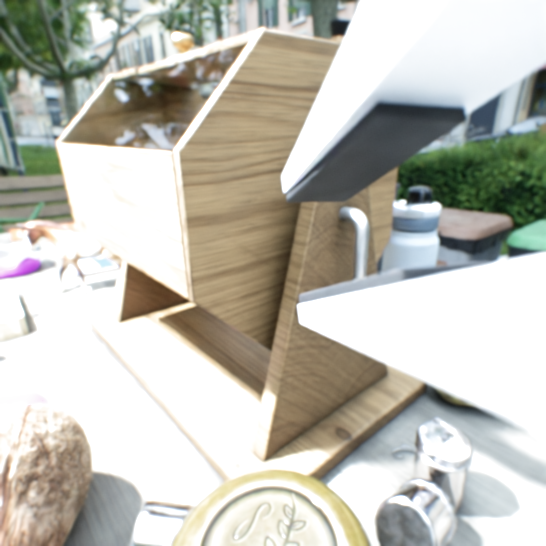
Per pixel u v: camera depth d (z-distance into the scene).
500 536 0.312
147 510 0.275
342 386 0.408
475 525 0.320
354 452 0.386
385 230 0.449
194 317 0.628
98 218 0.432
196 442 0.385
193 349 0.534
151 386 0.461
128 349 0.539
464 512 0.329
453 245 1.747
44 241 1.159
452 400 0.439
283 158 0.320
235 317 0.331
